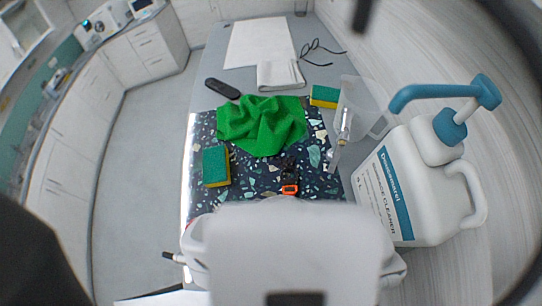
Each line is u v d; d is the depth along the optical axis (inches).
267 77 21.91
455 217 6.10
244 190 16.46
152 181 53.56
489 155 7.01
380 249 1.98
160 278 39.01
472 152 8.54
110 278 35.77
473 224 5.06
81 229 36.69
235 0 30.34
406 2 10.61
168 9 58.16
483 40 5.34
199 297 14.86
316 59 25.32
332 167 15.32
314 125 19.57
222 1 29.82
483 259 6.52
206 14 71.84
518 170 4.66
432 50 10.23
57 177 30.16
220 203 15.90
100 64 51.53
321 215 2.17
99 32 39.30
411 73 13.70
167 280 38.99
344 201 15.79
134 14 48.25
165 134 62.39
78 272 27.70
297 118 19.63
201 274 4.52
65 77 35.58
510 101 4.77
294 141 18.64
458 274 8.66
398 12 12.22
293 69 22.93
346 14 22.11
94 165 50.61
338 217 2.14
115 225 45.35
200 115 20.67
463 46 7.15
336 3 23.78
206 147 18.61
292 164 17.21
